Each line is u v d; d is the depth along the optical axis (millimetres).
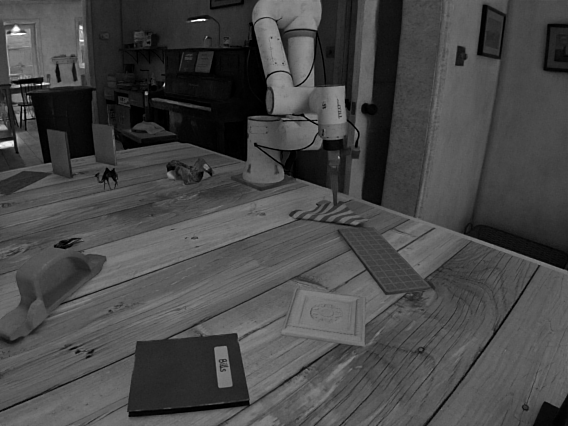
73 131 3811
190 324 644
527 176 2013
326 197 1257
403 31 1545
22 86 6215
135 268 805
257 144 1295
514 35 1877
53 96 3584
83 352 560
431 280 797
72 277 730
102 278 761
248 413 478
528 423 447
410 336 628
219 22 3770
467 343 608
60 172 1390
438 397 503
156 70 5024
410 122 1630
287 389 519
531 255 2039
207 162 1614
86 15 5197
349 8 2653
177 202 1174
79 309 660
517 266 854
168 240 934
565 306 697
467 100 1787
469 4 1549
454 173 1920
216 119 3092
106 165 1540
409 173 1694
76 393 483
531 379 523
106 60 5631
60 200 1158
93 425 438
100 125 1504
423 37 1487
